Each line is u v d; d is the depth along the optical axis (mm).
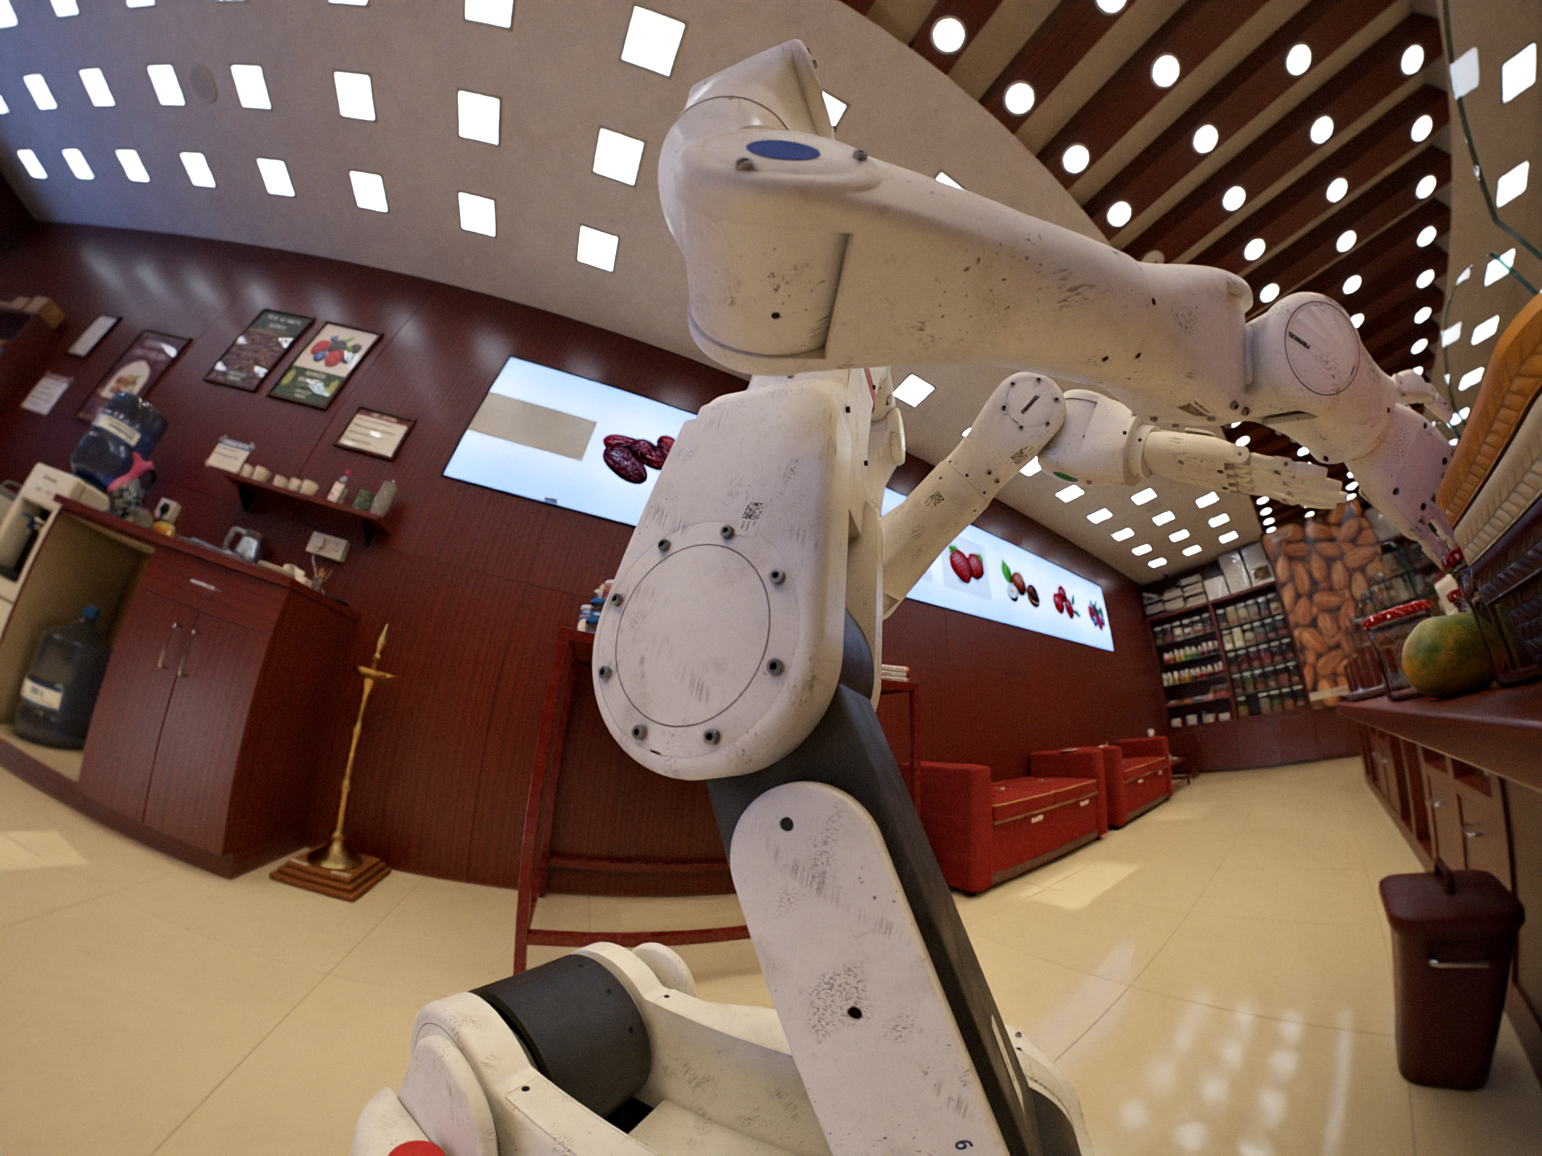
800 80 197
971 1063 108
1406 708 126
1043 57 776
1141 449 312
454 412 1522
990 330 156
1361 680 1212
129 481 454
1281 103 575
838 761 197
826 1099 112
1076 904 1138
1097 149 1017
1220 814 1798
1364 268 858
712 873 1418
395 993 420
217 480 858
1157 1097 272
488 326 1729
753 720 176
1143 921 884
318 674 880
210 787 448
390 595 1190
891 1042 119
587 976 254
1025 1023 570
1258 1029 300
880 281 137
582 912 1045
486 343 1698
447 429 1486
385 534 1237
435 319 1583
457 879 986
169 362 726
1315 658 2604
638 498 1851
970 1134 86
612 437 1889
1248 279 1303
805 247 125
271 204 909
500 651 1350
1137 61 693
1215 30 458
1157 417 218
